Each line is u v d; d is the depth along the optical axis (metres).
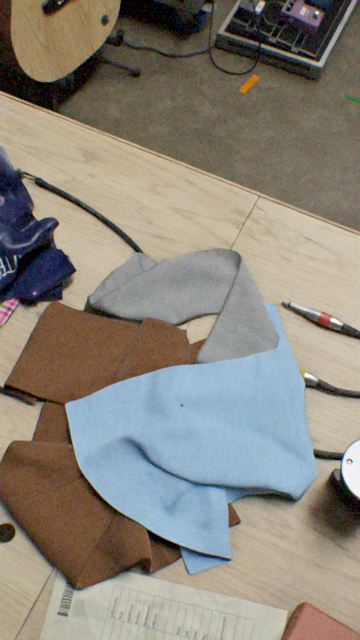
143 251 0.799
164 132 2.032
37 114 0.890
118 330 0.752
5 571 0.651
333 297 0.768
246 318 0.743
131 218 0.819
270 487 0.649
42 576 0.649
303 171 1.961
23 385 0.711
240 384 0.699
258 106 2.067
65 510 0.659
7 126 0.883
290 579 0.643
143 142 2.018
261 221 0.813
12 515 0.673
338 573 0.644
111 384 0.710
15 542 0.662
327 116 2.046
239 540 0.659
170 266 0.769
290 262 0.789
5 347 0.750
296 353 0.740
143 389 0.703
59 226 0.816
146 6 2.259
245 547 0.656
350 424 0.705
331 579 0.642
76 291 0.778
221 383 0.702
